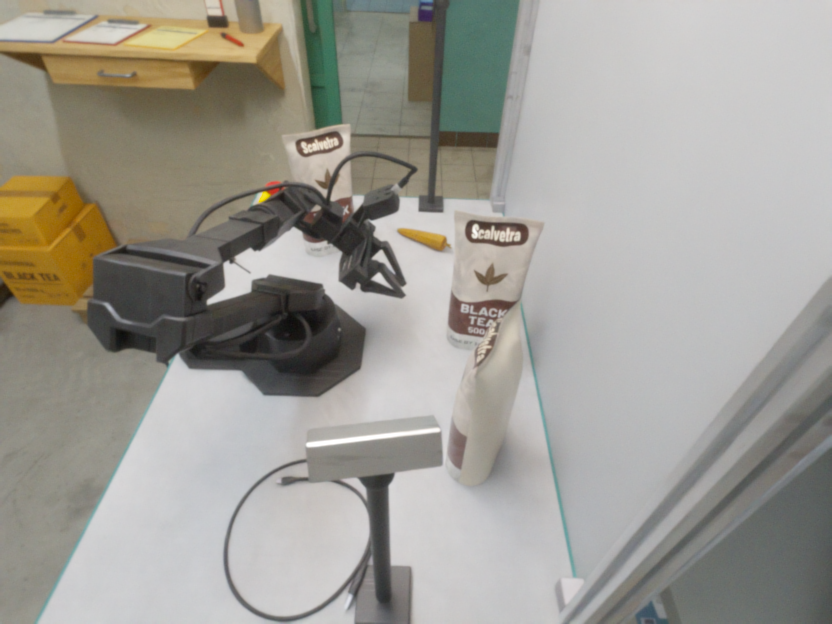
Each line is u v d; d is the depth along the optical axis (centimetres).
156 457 67.3
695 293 35.2
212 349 49.0
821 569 48.9
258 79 171.0
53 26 144.9
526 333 86.2
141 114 180.5
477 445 58.1
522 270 70.8
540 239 79.9
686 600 46.4
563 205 67.9
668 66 40.5
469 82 286.2
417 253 102.5
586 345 56.8
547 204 76.4
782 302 27.0
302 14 169.8
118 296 42.5
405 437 32.0
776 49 28.3
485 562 58.4
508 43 271.7
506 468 67.3
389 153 304.2
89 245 199.5
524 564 58.4
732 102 32.0
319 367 77.9
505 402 54.9
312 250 99.7
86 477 146.0
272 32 150.8
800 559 49.5
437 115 100.3
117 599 54.8
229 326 53.9
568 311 63.9
